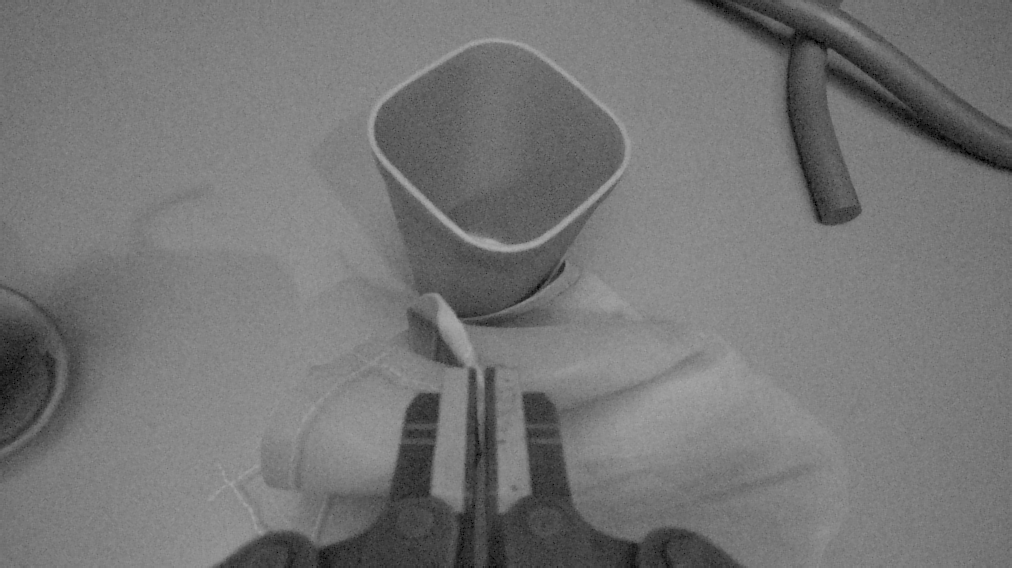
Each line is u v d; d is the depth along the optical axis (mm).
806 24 313
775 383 231
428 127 188
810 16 310
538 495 88
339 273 247
